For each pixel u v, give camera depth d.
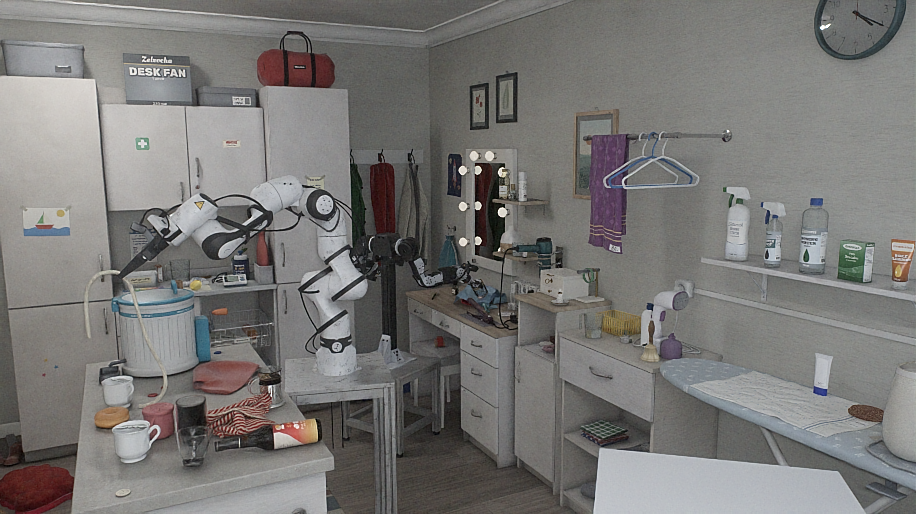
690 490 1.551
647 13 3.025
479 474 3.601
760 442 2.648
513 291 4.071
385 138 4.993
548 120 3.760
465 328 3.854
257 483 1.697
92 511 1.529
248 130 4.172
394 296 3.960
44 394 3.720
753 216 2.602
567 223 3.672
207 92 4.099
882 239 2.170
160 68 4.045
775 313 2.545
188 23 4.278
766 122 2.520
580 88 3.488
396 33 4.892
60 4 3.921
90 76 4.082
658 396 2.644
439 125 4.994
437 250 5.183
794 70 2.403
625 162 2.856
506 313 3.939
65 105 3.592
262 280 4.202
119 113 3.838
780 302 2.523
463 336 3.884
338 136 4.292
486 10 4.164
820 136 2.334
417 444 3.974
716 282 2.786
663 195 3.018
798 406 2.107
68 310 3.721
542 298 3.442
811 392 2.227
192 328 2.507
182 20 4.255
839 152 2.277
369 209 5.007
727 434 2.792
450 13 4.325
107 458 1.780
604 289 3.432
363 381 2.464
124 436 1.729
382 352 3.984
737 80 2.622
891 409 1.743
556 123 3.696
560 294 3.292
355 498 3.359
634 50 3.115
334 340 2.514
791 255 2.467
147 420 1.877
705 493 1.537
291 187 2.328
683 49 2.853
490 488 3.451
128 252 4.293
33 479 3.357
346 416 3.998
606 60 3.293
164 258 4.395
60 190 3.631
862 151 2.207
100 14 4.049
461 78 4.635
